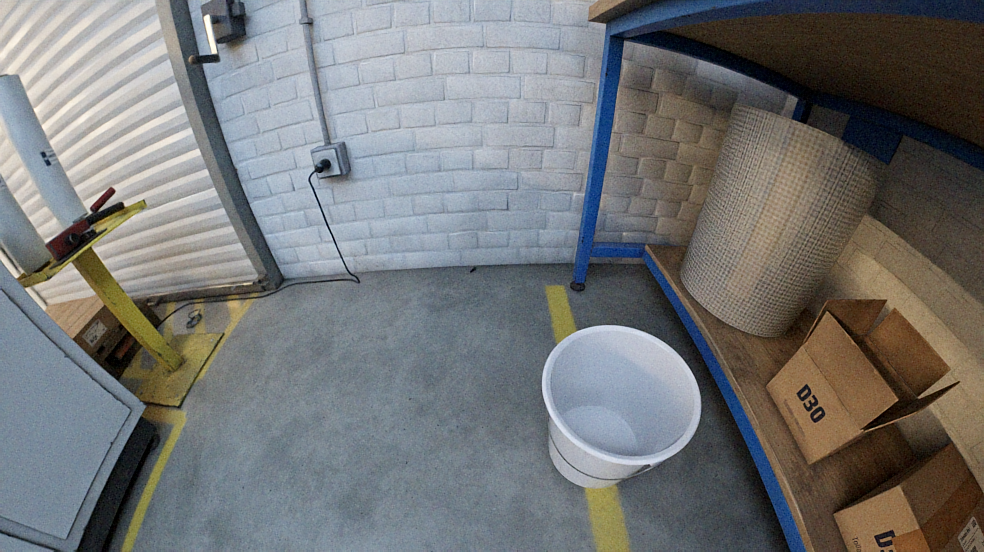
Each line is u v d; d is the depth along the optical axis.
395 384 0.750
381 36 0.561
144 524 0.321
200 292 0.918
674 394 0.534
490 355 0.844
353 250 1.033
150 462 0.433
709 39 0.467
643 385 0.620
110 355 0.568
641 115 0.803
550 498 0.570
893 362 0.412
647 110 0.792
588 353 0.604
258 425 0.602
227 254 0.857
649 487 0.586
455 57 0.642
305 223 0.916
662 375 0.566
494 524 0.524
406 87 0.679
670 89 0.740
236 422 0.592
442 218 1.001
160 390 0.588
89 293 0.735
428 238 1.049
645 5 0.353
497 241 1.094
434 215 0.991
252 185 0.764
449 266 1.150
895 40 0.130
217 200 0.706
